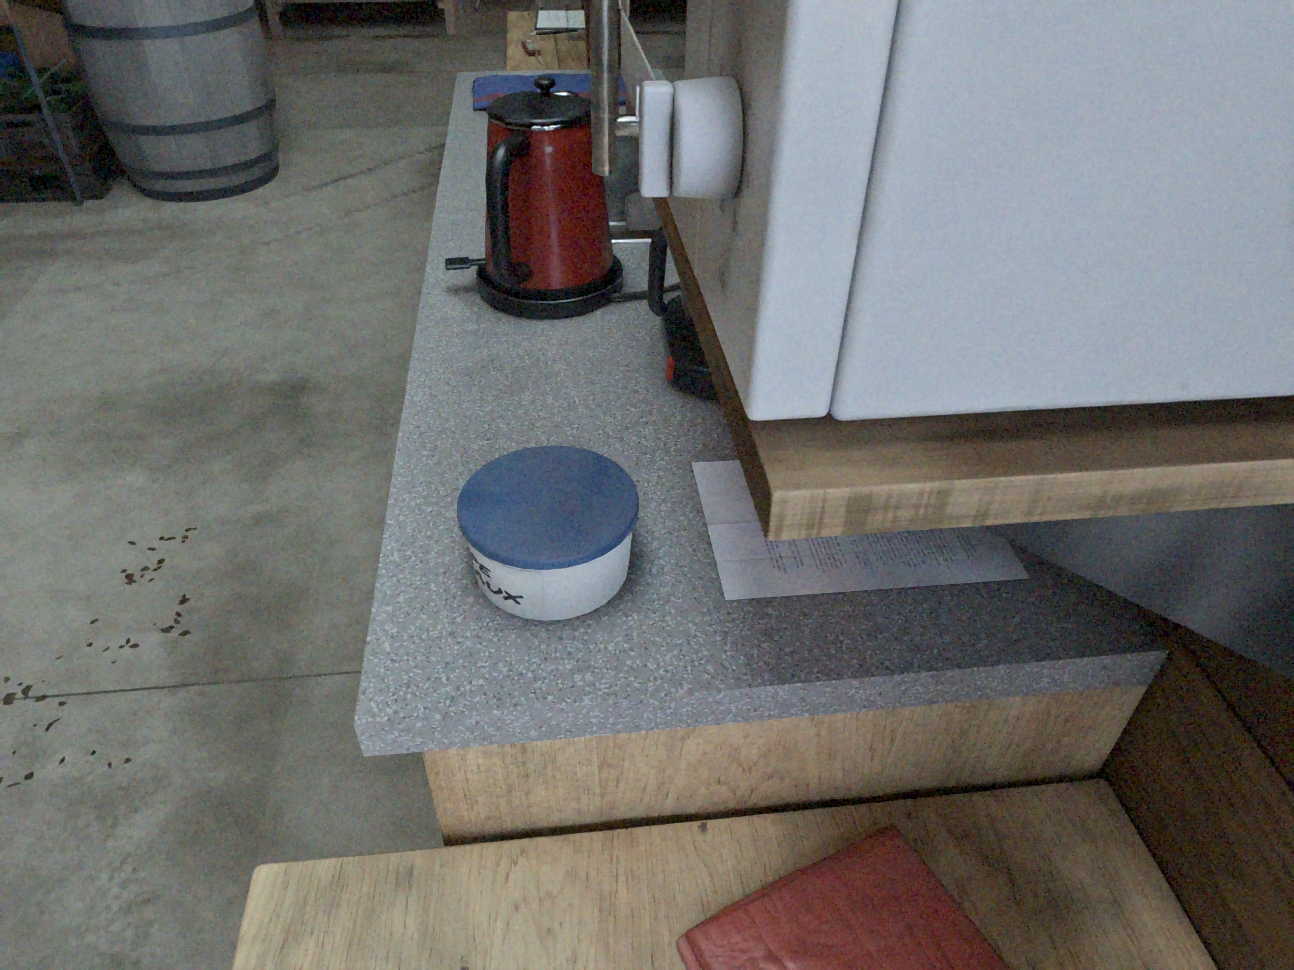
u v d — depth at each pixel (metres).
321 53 5.511
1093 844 0.712
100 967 1.337
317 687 1.751
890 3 0.240
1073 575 0.736
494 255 0.968
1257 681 0.595
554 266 1.034
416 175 3.905
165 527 2.106
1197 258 0.300
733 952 0.631
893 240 0.283
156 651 1.814
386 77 5.107
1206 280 0.306
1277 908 0.589
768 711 0.663
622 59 0.657
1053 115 0.263
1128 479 0.333
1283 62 0.261
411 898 0.671
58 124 3.488
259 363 2.680
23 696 1.721
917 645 0.676
